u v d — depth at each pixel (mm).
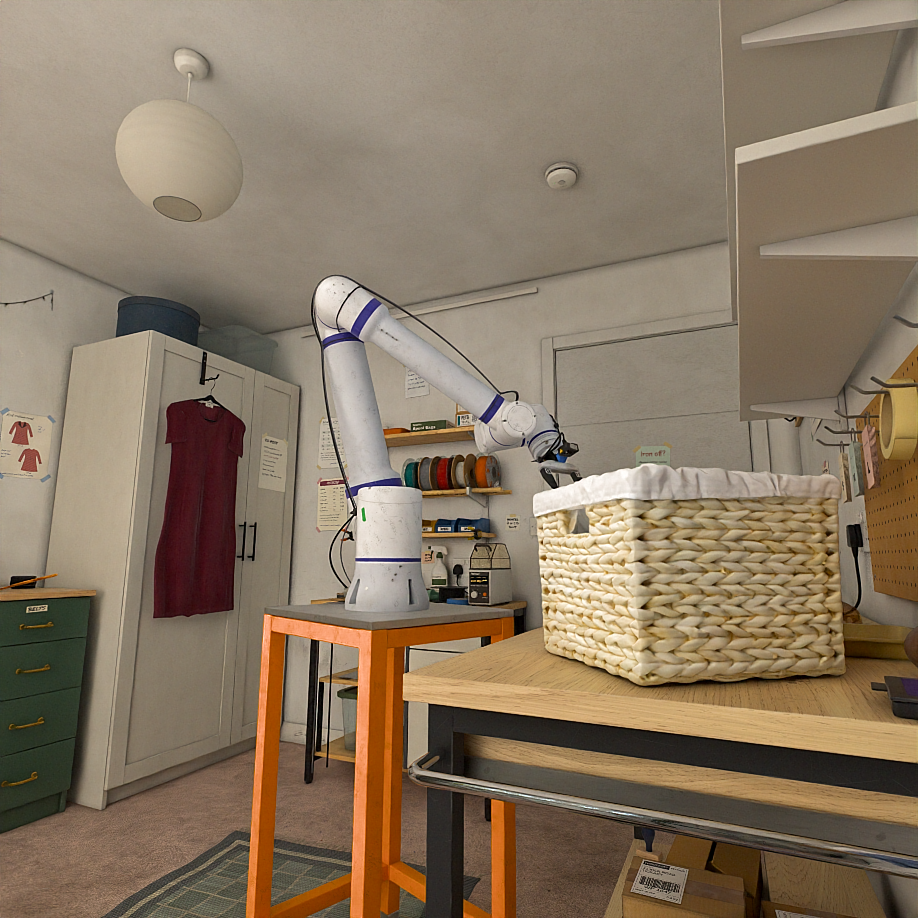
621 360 2781
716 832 434
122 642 2446
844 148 552
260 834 1309
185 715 2703
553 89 1802
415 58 1693
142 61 1707
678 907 992
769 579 594
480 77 1759
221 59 1699
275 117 1923
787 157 564
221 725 2873
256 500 3182
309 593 3334
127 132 1507
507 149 2068
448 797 598
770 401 1439
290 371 3658
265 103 1863
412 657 2516
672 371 2673
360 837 1048
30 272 2771
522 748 619
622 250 2743
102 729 2408
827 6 733
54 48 1665
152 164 1512
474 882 1828
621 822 463
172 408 2660
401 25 1588
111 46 1658
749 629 581
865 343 1049
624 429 2724
